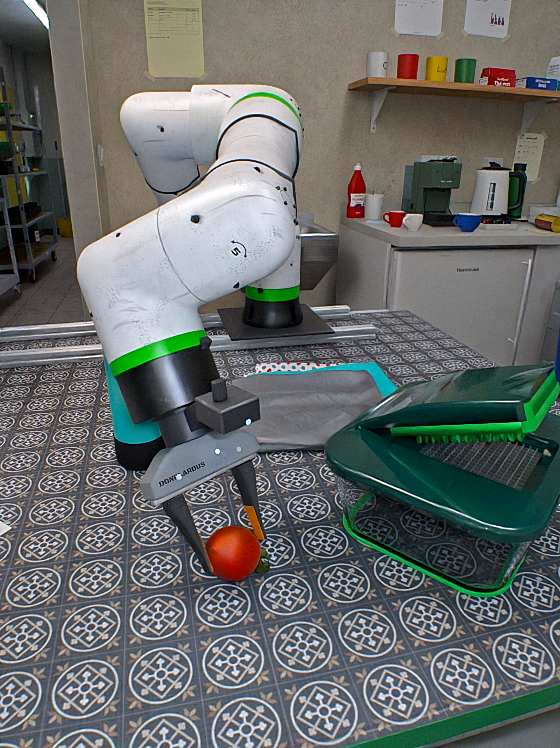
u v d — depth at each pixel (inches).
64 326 49.00
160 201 38.20
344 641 18.53
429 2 76.64
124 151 76.20
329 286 92.02
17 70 260.09
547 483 20.10
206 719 15.75
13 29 218.55
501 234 69.24
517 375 21.55
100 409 35.57
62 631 18.70
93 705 16.06
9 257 196.72
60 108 62.20
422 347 47.69
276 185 18.16
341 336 48.89
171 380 18.63
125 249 18.27
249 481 21.05
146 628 18.96
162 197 37.24
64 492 26.71
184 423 19.49
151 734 15.26
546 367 21.60
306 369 40.54
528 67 83.94
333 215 87.07
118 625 19.05
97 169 68.10
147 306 18.57
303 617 19.55
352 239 82.16
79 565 21.89
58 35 59.03
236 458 20.64
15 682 16.68
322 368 39.72
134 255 18.10
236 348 46.55
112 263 18.41
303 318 51.00
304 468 29.09
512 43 81.81
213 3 70.90
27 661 17.46
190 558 22.44
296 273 47.49
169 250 17.69
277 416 32.92
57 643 18.21
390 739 15.44
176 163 33.55
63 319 148.46
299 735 15.31
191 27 71.47
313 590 20.81
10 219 180.32
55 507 25.53
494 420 19.64
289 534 23.97
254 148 20.70
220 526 24.44
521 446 23.86
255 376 38.19
